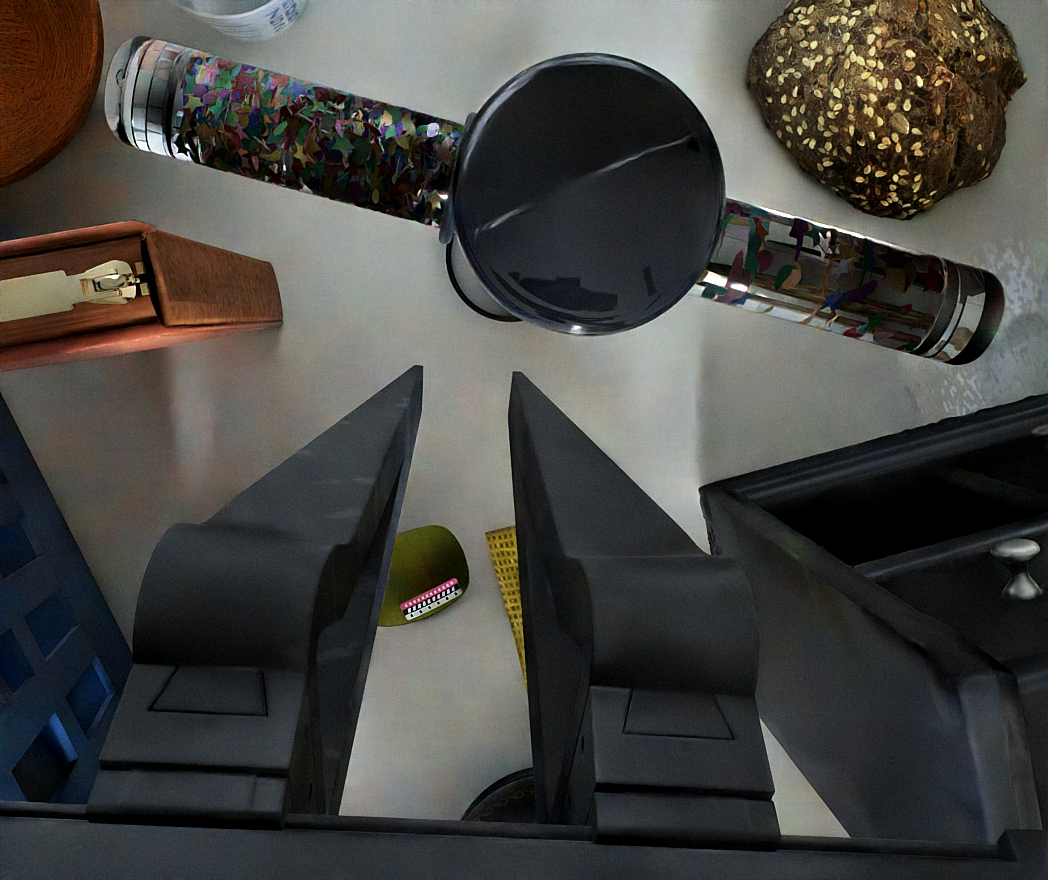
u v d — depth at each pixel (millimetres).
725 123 439
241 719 107
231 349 435
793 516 445
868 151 414
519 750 470
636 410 453
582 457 153
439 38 424
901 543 451
